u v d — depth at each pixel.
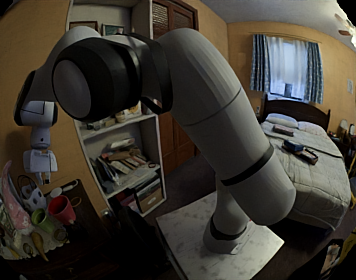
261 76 1.968
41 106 0.277
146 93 0.155
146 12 0.703
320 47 0.957
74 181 0.601
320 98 1.290
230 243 0.304
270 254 0.266
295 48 1.375
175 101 0.147
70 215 0.355
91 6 0.542
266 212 0.148
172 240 0.401
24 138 0.371
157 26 1.087
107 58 0.097
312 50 1.076
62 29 0.363
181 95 0.138
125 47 0.101
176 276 0.635
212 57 0.123
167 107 0.145
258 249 0.305
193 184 1.627
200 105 0.138
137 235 0.572
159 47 0.114
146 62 0.127
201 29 1.548
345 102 0.887
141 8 0.715
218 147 0.166
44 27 0.272
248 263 0.266
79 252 0.258
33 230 0.228
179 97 0.141
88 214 0.422
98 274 0.315
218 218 0.302
